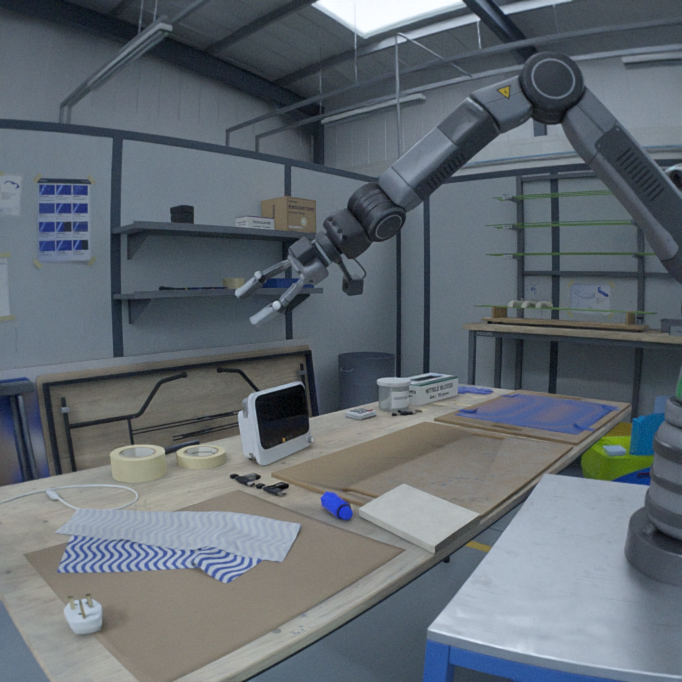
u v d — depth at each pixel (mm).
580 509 827
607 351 3355
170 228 2598
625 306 3239
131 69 6176
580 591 579
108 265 2631
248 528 834
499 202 3788
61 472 2344
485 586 616
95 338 2613
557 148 5810
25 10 4732
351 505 953
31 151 2239
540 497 893
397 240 4390
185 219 2723
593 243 3344
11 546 717
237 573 701
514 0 4979
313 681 1413
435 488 1004
